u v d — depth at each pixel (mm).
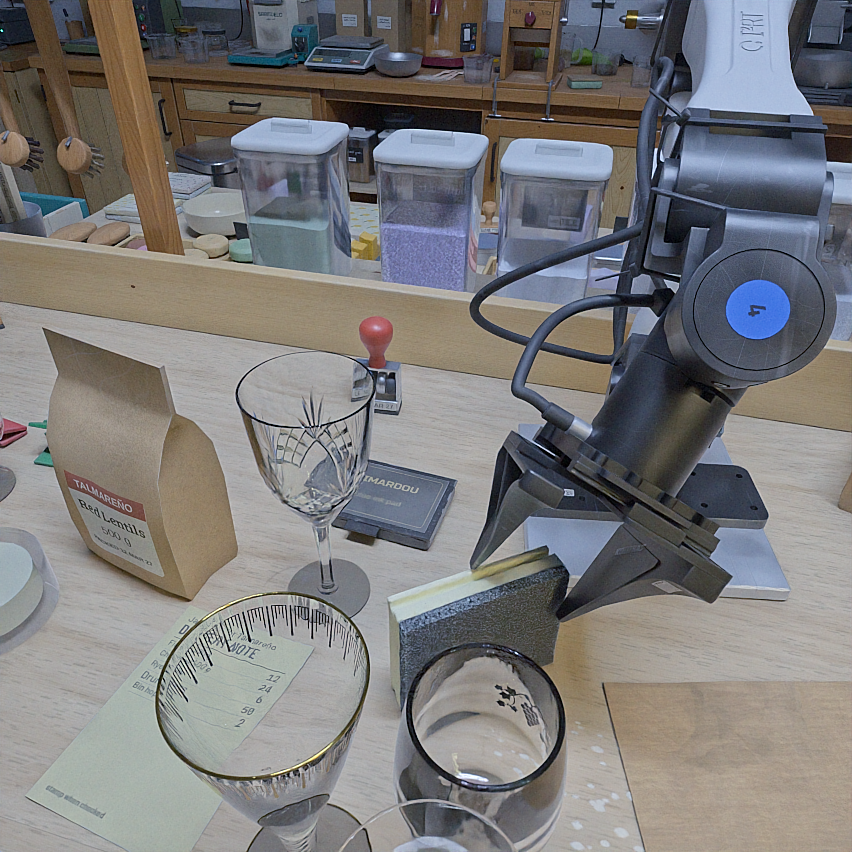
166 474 447
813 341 266
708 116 356
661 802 394
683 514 336
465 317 727
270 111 2557
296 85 2447
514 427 688
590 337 702
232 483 614
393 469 608
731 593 513
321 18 2936
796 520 585
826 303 265
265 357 791
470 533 568
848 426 684
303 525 573
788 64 387
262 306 789
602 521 562
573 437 353
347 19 2670
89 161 883
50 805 390
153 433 437
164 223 831
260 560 541
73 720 432
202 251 1153
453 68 2564
